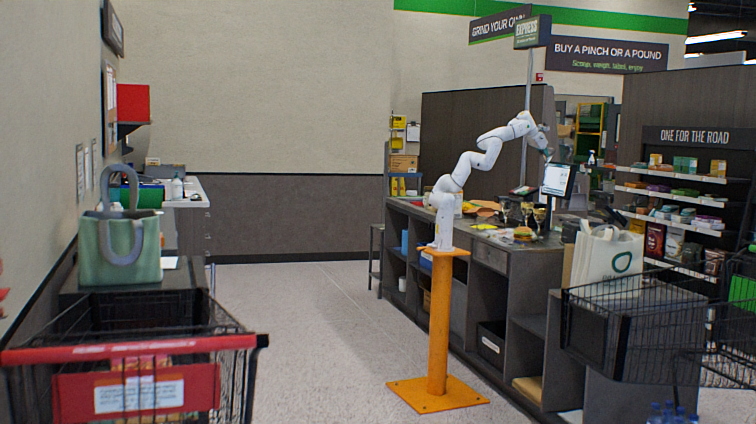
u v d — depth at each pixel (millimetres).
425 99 11013
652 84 5898
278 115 6819
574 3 11805
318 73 6883
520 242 3759
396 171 7741
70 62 2959
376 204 7269
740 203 4809
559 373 3305
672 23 12475
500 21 9245
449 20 11146
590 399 2963
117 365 2207
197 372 1649
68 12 2910
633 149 6144
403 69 11023
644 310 2985
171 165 6384
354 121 7069
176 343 1458
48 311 2329
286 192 6952
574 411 3304
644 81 5996
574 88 12042
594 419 2985
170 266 2801
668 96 5713
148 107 5402
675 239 5384
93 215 2603
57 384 1546
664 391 3084
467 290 4109
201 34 6487
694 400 3147
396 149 11088
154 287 2479
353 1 6889
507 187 8406
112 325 2428
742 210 4925
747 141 4844
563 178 4051
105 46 4763
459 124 9755
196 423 2585
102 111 4485
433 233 5150
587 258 3041
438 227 3624
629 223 6205
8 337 1733
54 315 2454
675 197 5209
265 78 6729
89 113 3699
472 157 3674
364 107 7081
